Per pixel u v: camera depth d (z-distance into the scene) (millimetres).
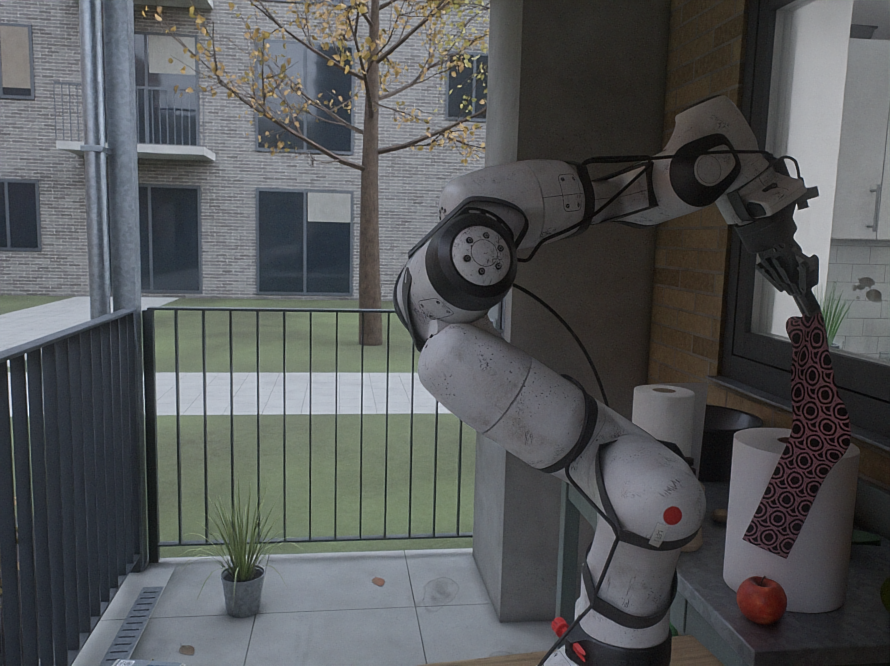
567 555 2098
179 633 2695
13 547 1944
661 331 2663
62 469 2351
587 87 2605
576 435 877
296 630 2736
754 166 1064
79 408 2437
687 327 2464
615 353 2747
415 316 913
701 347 2367
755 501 1233
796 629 1162
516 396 856
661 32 2615
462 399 856
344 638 2690
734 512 1280
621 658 903
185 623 2765
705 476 1861
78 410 2437
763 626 1168
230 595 2794
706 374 2333
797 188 1026
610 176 1111
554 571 2829
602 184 1108
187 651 2580
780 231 1081
